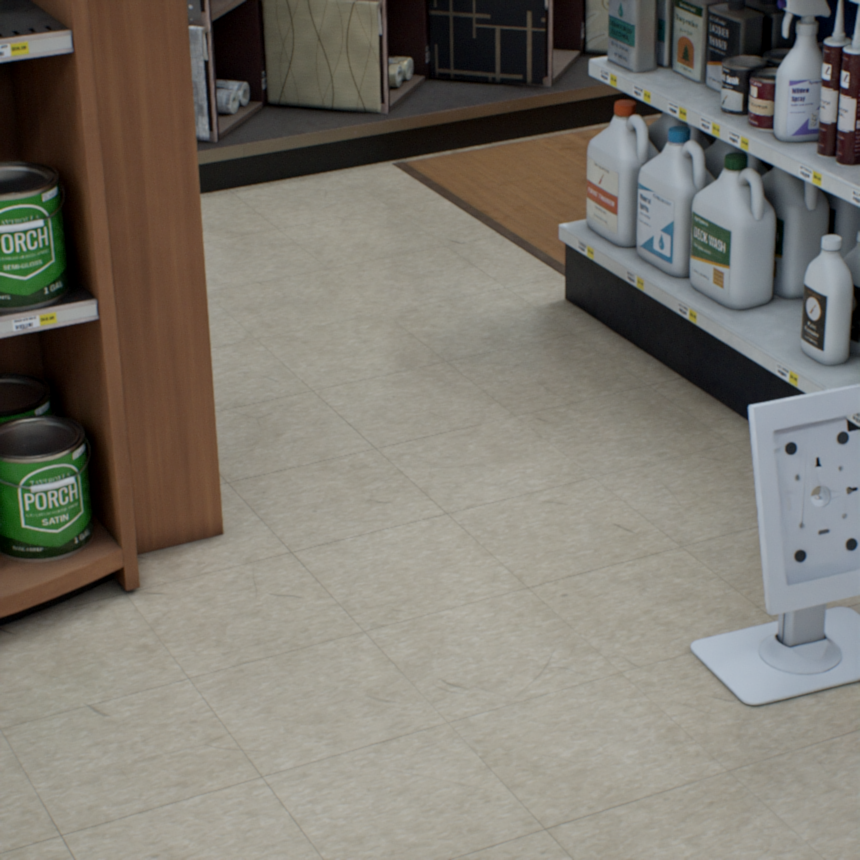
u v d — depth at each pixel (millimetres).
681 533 3819
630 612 3575
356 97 5664
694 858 2974
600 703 3329
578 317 4720
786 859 2968
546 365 4490
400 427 4234
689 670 3410
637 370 4458
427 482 4017
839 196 3889
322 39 5624
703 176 4341
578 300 4758
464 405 4320
